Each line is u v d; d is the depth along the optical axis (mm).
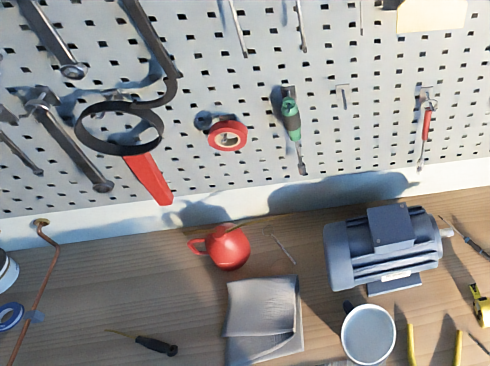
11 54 547
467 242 963
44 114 588
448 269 924
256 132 747
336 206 1034
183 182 821
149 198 842
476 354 805
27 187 779
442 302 873
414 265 828
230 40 590
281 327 821
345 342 790
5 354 784
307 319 842
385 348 793
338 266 800
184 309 850
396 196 1051
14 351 762
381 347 798
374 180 975
